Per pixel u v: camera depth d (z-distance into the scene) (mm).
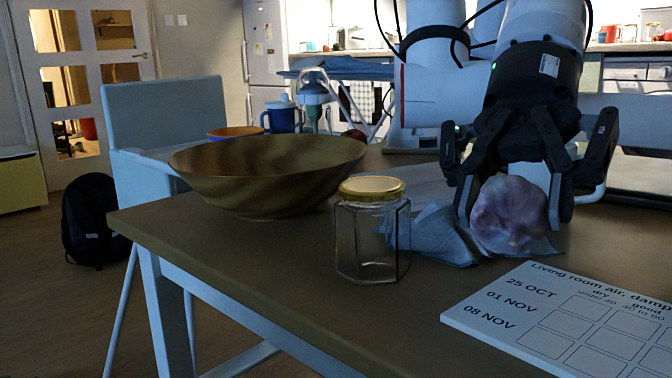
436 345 377
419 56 575
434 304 435
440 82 553
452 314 405
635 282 458
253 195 589
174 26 4069
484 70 551
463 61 571
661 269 480
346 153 749
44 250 2546
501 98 417
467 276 484
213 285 529
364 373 379
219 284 518
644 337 363
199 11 4203
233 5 4426
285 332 524
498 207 333
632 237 558
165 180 1013
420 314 420
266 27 4283
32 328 1815
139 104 1232
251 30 4443
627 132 1215
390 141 1056
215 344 1666
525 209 329
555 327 381
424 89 555
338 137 783
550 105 393
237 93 4615
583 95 1277
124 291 1318
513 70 401
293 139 819
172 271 702
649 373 325
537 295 429
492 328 383
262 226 645
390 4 4052
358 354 379
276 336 539
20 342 1729
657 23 2410
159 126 1280
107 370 1402
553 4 442
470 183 372
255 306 475
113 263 2349
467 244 519
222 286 515
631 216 621
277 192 587
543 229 336
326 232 614
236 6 4449
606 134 349
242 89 4646
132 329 1779
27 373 1557
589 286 440
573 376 327
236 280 498
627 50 2417
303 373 1498
